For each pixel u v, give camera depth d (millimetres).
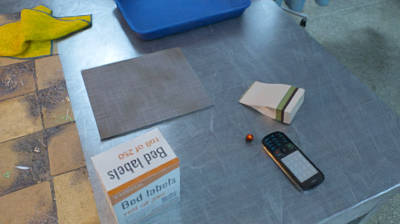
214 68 662
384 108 604
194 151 526
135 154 399
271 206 467
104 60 667
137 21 758
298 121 575
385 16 2457
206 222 448
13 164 496
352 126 572
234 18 786
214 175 497
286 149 520
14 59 657
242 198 474
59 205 456
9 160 501
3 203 455
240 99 604
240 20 781
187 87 617
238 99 606
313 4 2537
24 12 737
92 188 476
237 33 745
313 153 531
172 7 803
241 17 790
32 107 574
